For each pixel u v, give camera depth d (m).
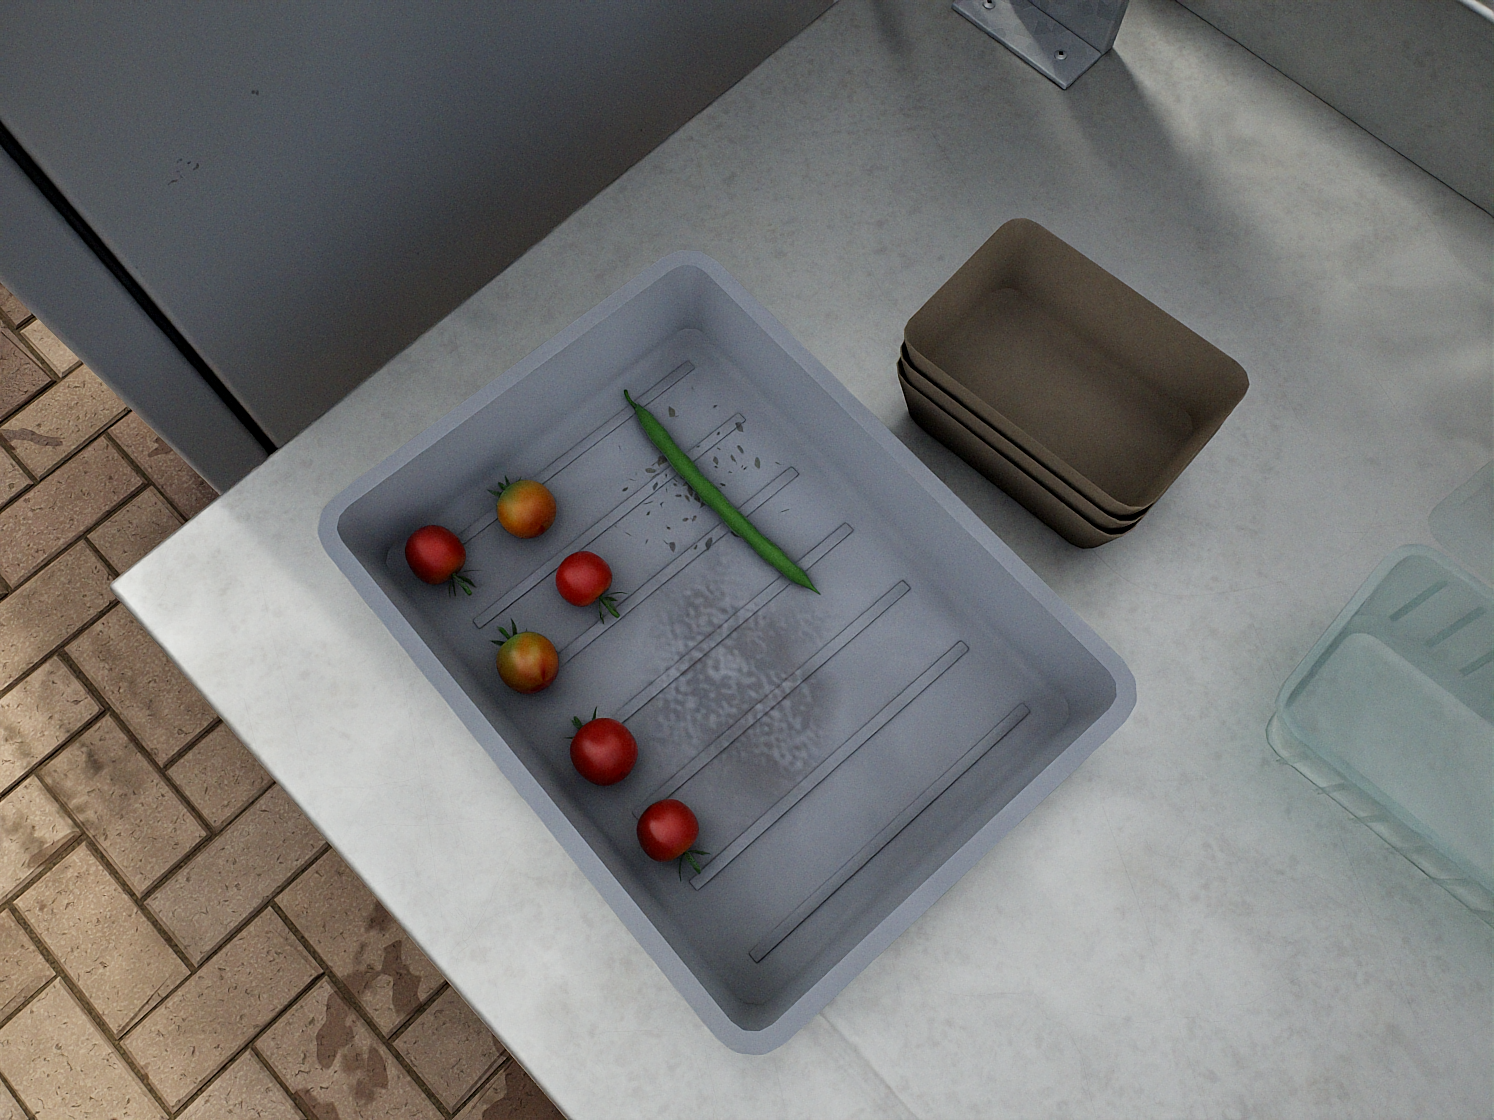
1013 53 0.725
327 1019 1.382
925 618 0.599
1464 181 0.679
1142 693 0.587
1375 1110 0.522
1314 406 0.641
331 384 0.837
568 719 0.582
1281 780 0.572
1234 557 0.611
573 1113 0.523
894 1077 0.528
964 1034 0.534
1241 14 0.710
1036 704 0.583
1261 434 0.635
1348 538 0.614
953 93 0.715
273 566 0.613
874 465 0.594
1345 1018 0.535
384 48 0.666
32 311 0.620
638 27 0.817
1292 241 0.677
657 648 0.594
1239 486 0.625
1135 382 0.606
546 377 0.605
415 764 0.577
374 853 0.563
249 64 0.609
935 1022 0.535
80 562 1.581
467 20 0.698
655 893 0.550
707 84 0.925
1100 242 0.678
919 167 0.696
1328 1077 0.526
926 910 0.552
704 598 0.603
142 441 1.642
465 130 0.760
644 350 0.643
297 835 1.456
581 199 0.907
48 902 1.430
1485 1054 0.529
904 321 0.661
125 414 1.660
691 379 0.647
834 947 0.528
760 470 0.628
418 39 0.680
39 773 1.482
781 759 0.575
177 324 0.695
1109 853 0.560
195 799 1.472
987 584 0.576
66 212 0.607
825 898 0.551
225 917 1.423
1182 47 0.726
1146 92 0.714
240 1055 1.373
